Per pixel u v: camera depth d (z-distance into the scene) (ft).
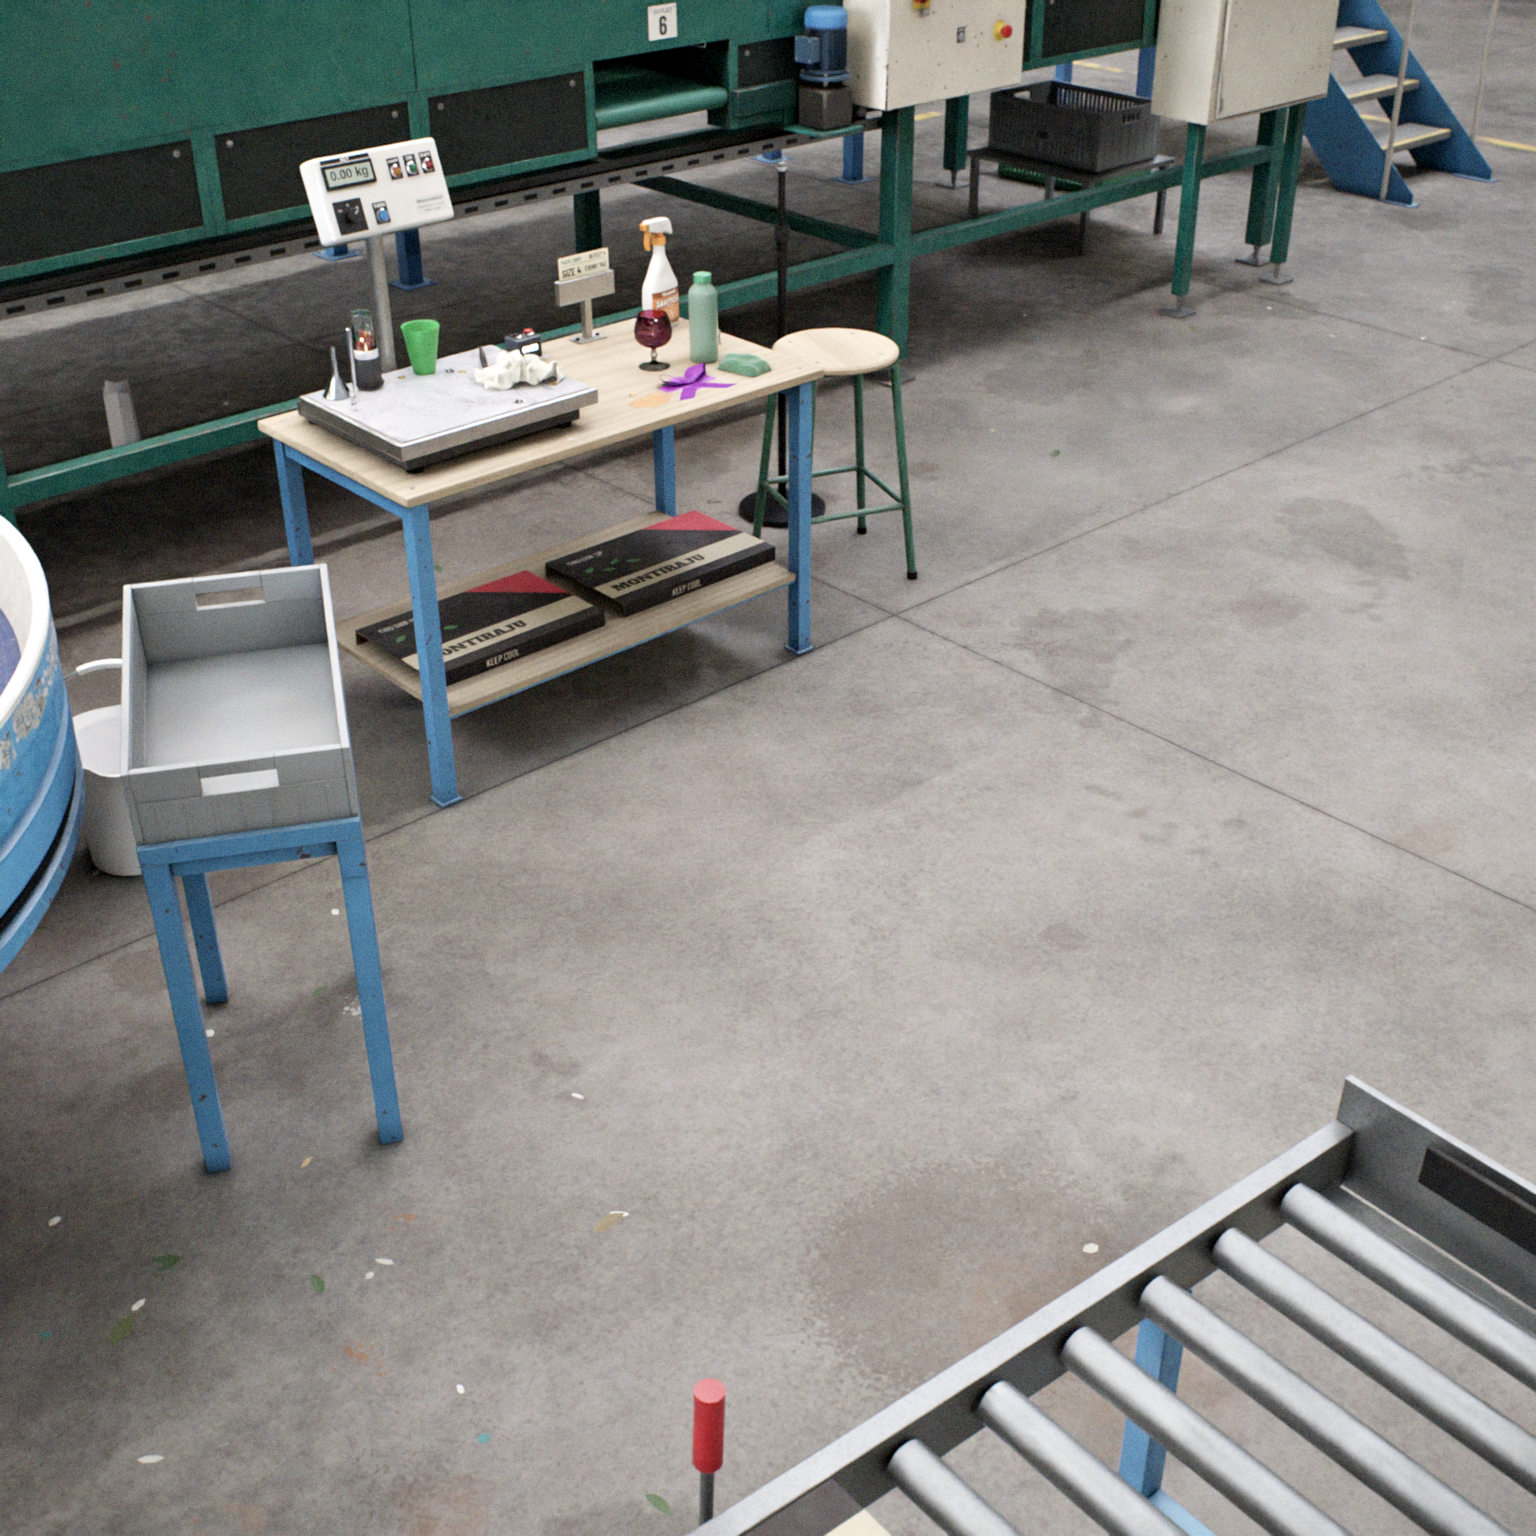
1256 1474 6.076
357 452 13.106
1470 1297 6.811
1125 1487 6.017
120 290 15.140
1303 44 22.702
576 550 15.798
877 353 16.083
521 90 16.658
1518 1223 6.943
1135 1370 6.449
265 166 15.298
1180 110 22.331
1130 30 21.876
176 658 10.546
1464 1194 7.102
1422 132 29.493
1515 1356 6.613
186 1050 10.006
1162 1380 7.274
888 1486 6.240
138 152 14.541
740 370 14.441
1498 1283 7.198
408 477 12.713
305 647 10.687
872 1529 5.192
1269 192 24.979
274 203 15.477
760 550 15.501
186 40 14.445
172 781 9.100
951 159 28.804
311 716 10.210
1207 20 21.632
